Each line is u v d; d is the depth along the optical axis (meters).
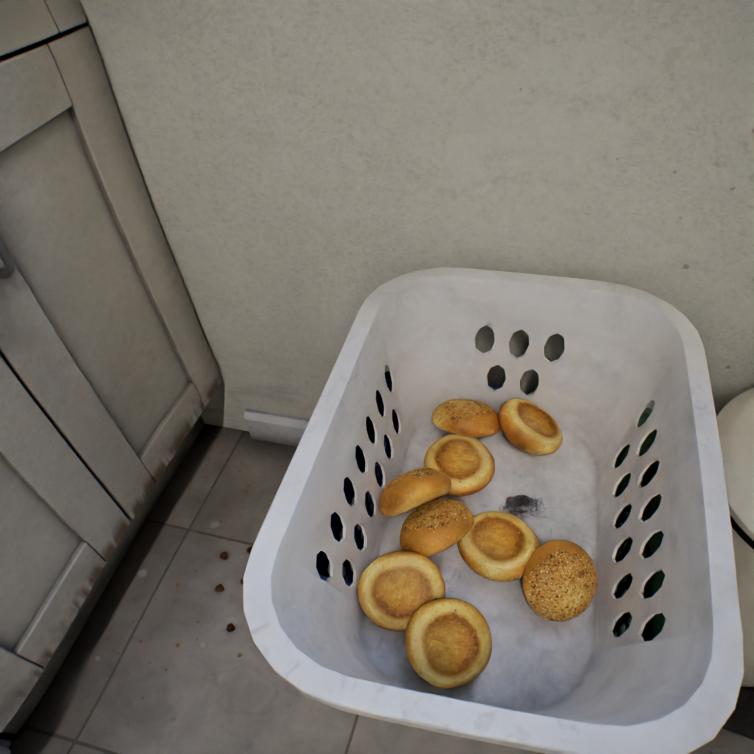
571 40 0.443
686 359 0.492
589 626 0.511
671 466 0.460
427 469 0.561
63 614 0.635
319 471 0.443
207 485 0.960
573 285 0.572
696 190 0.510
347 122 0.549
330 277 0.705
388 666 0.498
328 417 0.466
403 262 0.659
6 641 0.563
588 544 0.569
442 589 0.512
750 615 0.537
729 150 0.473
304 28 0.489
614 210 0.548
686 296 0.598
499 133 0.520
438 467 0.604
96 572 0.689
